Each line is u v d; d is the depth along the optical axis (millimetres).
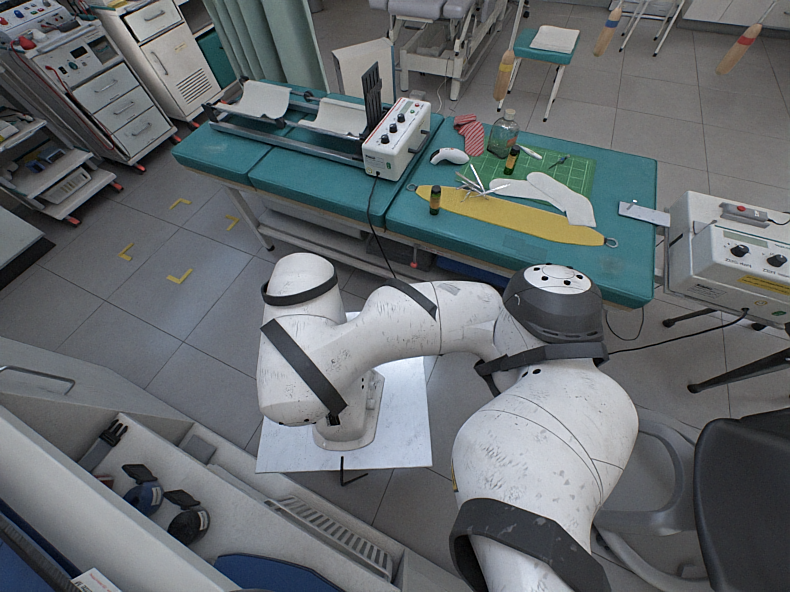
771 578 631
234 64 1529
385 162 982
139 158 2070
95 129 1815
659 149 2041
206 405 1314
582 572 153
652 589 955
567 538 162
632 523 881
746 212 887
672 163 1964
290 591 640
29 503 423
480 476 205
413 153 1023
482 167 1067
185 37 2071
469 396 1284
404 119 1019
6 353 835
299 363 344
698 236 849
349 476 1155
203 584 371
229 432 1254
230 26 1382
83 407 764
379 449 639
